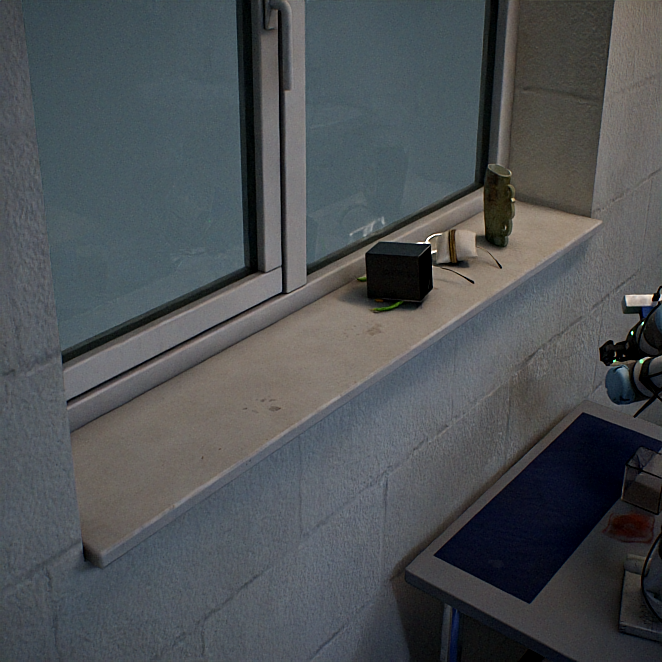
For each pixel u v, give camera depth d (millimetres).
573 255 2109
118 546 1157
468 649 2175
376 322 1676
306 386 1482
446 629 1794
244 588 1435
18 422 1034
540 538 1820
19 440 1040
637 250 2422
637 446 2093
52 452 1081
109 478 1272
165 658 1327
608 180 2164
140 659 1286
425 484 1815
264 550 1452
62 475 1101
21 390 1027
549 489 1956
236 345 1602
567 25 2042
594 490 1953
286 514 1475
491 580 1718
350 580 1679
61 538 1122
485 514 1885
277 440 1360
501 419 2017
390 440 1672
